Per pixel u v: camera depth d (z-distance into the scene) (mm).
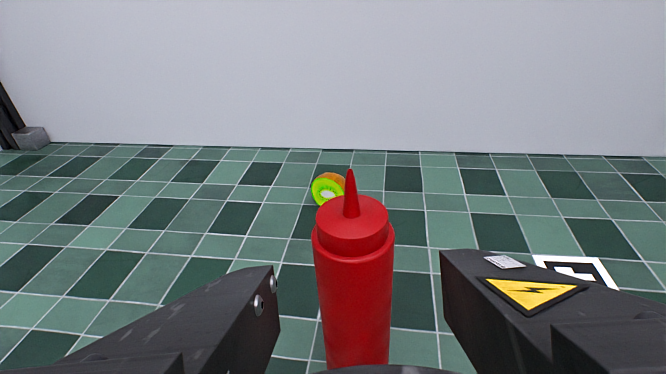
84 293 420
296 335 361
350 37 561
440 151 648
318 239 232
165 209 547
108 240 495
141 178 625
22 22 626
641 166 576
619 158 599
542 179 561
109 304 405
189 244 479
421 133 634
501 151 631
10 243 500
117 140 739
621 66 530
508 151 629
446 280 122
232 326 85
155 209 548
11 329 384
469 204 519
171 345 77
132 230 510
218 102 657
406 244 458
